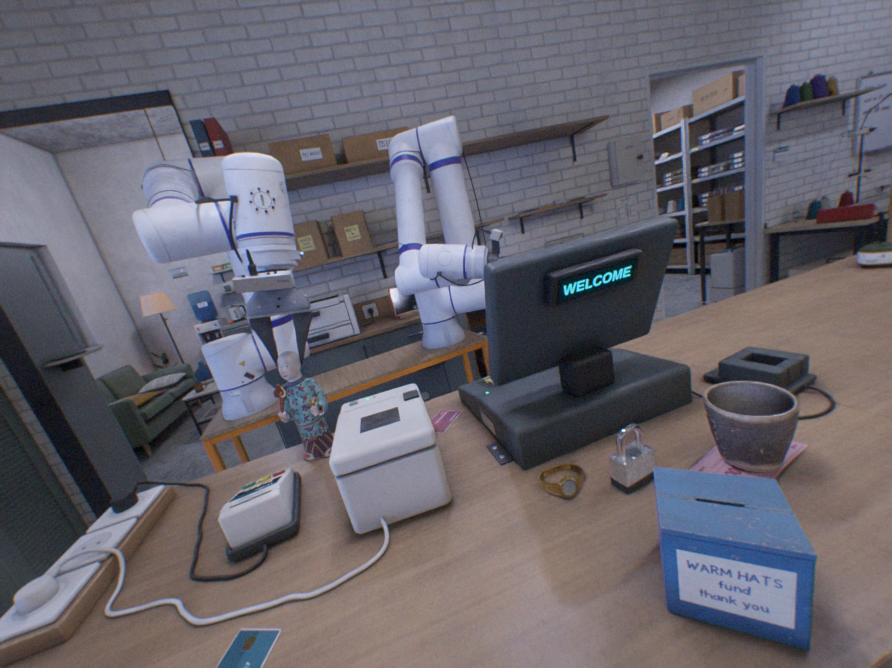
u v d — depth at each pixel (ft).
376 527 1.520
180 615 1.363
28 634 1.345
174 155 14.564
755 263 9.714
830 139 9.356
